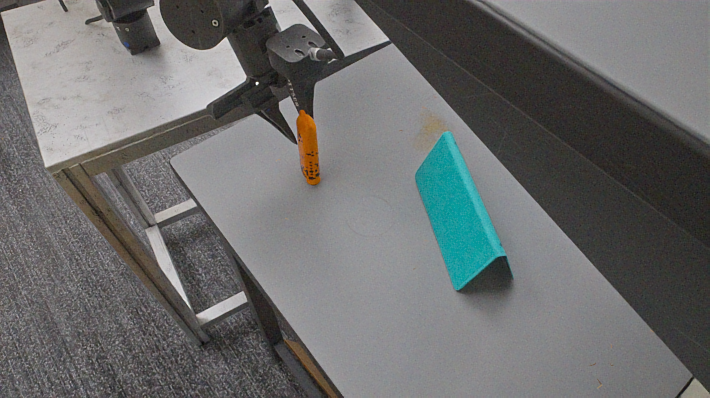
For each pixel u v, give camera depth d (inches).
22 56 31.42
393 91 28.30
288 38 17.72
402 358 19.40
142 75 30.59
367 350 19.56
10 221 63.64
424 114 27.27
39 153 70.34
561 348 19.75
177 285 53.04
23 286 58.42
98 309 56.93
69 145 27.16
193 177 24.42
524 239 22.69
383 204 23.68
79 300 57.53
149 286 40.00
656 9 4.05
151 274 38.95
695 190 3.42
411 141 26.08
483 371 19.16
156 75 30.61
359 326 20.13
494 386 18.84
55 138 27.44
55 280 58.94
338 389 18.69
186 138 30.15
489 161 25.38
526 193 24.23
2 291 58.00
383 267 21.71
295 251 22.10
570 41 3.78
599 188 5.01
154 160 69.98
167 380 52.46
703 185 3.36
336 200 23.77
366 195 23.98
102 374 52.70
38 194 66.19
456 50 4.63
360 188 24.22
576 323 20.37
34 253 61.00
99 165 28.16
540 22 3.91
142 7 29.26
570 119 3.97
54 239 62.21
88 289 58.35
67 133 27.67
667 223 4.57
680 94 3.45
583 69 3.68
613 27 3.89
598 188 5.02
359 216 23.26
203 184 24.18
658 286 5.06
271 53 17.58
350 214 23.31
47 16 33.90
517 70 4.15
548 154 5.33
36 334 55.09
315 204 23.61
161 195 66.47
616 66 3.62
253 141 25.88
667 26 3.91
